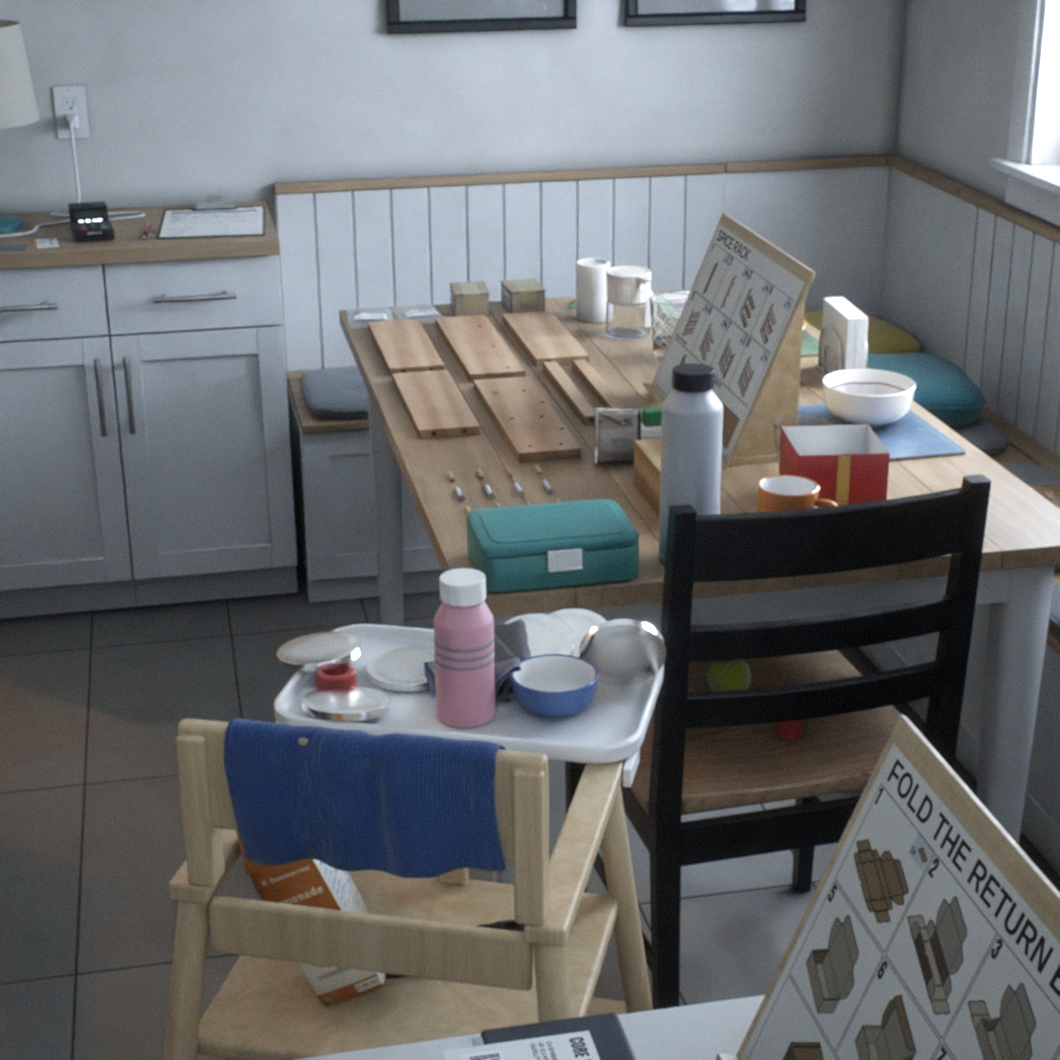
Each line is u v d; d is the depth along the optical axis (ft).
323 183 13.643
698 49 13.966
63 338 12.483
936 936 4.057
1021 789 8.735
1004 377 12.815
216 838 5.577
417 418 9.693
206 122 13.407
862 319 10.156
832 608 8.167
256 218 13.033
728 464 8.953
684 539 7.181
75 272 12.296
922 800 4.261
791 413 9.073
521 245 14.157
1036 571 8.280
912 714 11.839
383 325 11.478
